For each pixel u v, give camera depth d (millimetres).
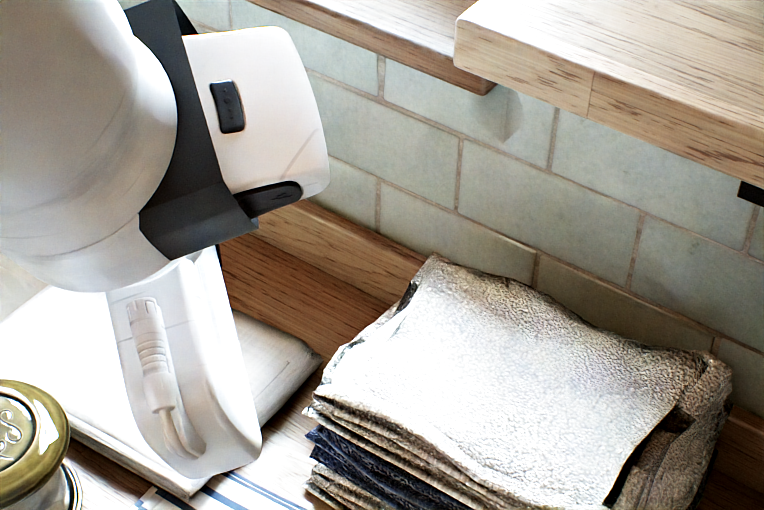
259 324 1011
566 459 773
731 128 490
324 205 1084
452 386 820
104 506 908
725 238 842
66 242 411
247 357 982
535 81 536
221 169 436
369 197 1042
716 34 537
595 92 520
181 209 422
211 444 492
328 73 987
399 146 985
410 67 888
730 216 830
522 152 910
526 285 893
